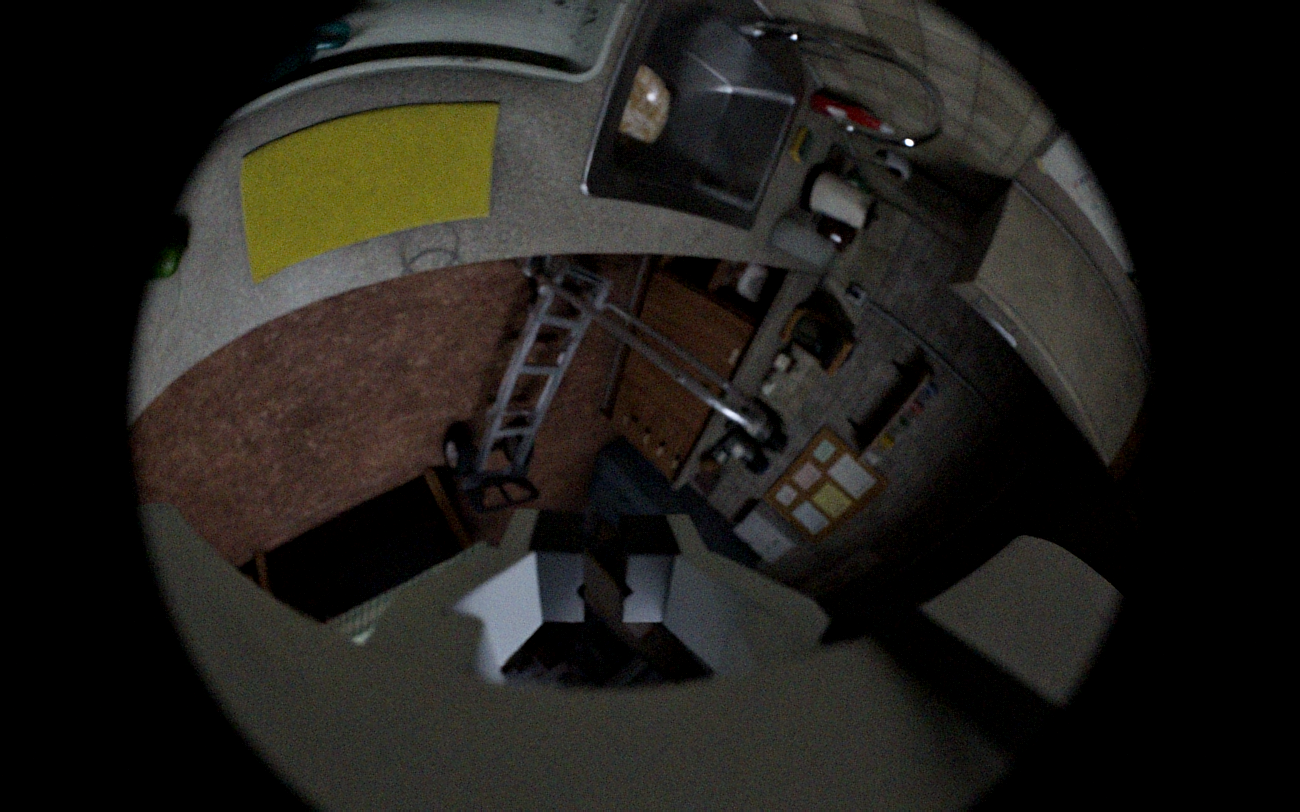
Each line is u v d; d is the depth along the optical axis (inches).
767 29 8.13
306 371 29.25
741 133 21.35
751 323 57.05
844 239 36.78
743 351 59.71
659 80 14.60
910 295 48.42
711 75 16.50
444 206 9.41
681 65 14.52
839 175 32.21
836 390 69.15
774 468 89.80
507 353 60.68
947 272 40.04
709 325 62.80
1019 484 51.18
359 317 32.87
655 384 79.57
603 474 123.36
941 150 13.18
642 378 81.99
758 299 58.79
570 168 12.40
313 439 35.12
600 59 6.55
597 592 147.16
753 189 23.93
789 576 98.46
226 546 19.20
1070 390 9.40
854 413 67.53
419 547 74.74
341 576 53.42
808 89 15.83
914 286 46.97
